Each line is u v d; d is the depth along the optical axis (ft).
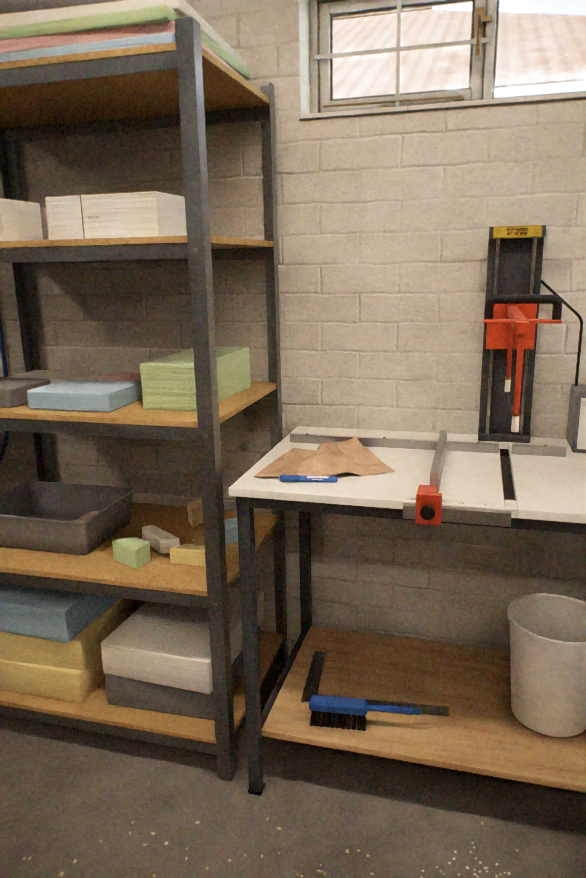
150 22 4.553
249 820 5.474
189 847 5.231
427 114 5.863
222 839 5.298
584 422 5.627
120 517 6.719
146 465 7.524
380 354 6.505
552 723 5.478
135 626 6.464
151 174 6.660
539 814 5.480
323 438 6.132
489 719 5.754
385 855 5.128
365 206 6.195
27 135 6.801
